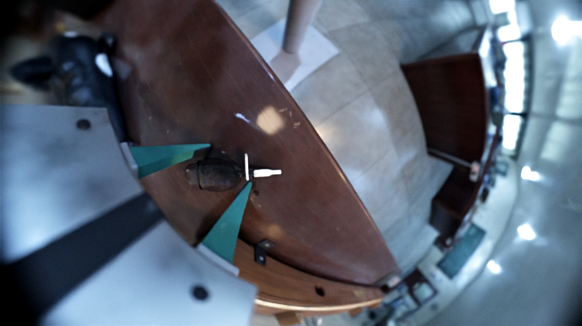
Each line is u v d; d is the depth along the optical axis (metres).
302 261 0.229
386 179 1.362
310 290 0.180
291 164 0.172
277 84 0.147
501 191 2.110
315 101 1.022
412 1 0.836
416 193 1.618
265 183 0.171
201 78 0.121
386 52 1.018
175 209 0.148
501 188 2.176
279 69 0.897
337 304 0.178
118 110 0.068
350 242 0.239
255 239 0.191
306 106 1.019
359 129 1.149
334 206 0.202
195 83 0.120
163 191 0.136
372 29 0.927
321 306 0.150
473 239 2.269
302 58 0.906
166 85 0.105
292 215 0.191
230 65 0.127
